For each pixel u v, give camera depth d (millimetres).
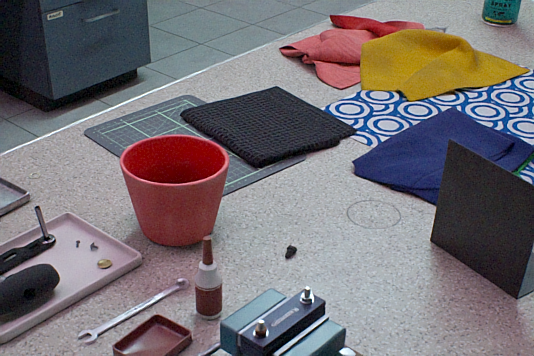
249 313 625
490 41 1340
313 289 795
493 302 782
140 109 1113
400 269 824
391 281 807
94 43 2649
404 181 943
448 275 816
